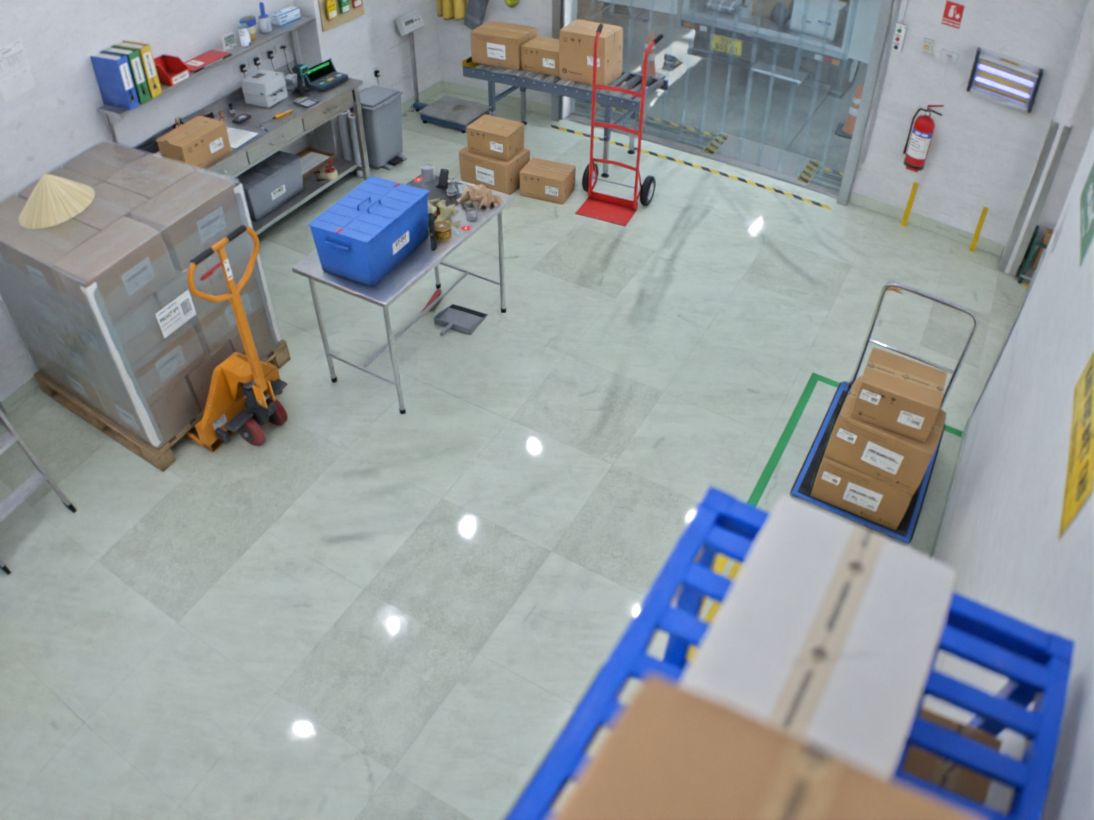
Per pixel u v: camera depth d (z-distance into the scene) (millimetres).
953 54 4719
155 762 2916
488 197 4270
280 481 3946
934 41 4743
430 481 3956
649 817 542
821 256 5334
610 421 4244
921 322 4860
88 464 4004
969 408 4327
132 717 3045
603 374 4493
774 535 1082
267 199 5239
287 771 2929
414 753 3002
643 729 591
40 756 2883
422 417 4258
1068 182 4800
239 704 3117
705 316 4857
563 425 4222
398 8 6200
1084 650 1241
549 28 6215
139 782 2851
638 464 4039
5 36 3536
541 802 1038
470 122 6467
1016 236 5077
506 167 5639
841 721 891
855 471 3415
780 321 4835
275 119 4919
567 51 5588
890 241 5499
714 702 606
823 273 5196
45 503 3814
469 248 5342
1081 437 1791
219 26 4778
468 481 3958
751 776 562
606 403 4336
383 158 6048
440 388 4410
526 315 4849
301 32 5375
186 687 3157
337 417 4255
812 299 4995
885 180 5581
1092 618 1267
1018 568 1951
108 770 2873
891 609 996
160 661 3235
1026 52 4436
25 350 4233
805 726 889
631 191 5876
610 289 5034
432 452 4088
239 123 4893
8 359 4145
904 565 1043
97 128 4313
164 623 3366
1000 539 2308
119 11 4088
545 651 3322
